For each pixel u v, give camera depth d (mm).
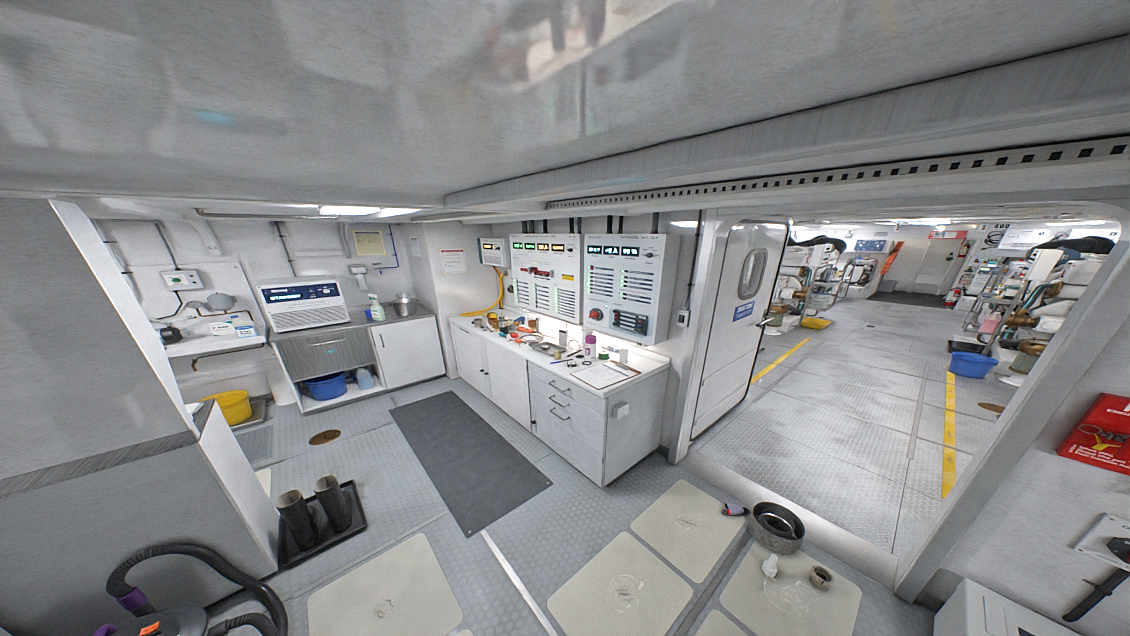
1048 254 2812
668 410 1902
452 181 668
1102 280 776
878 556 1389
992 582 1052
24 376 798
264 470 1913
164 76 216
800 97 256
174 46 182
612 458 1688
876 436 2202
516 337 2248
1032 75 195
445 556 1401
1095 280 809
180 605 1044
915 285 7265
